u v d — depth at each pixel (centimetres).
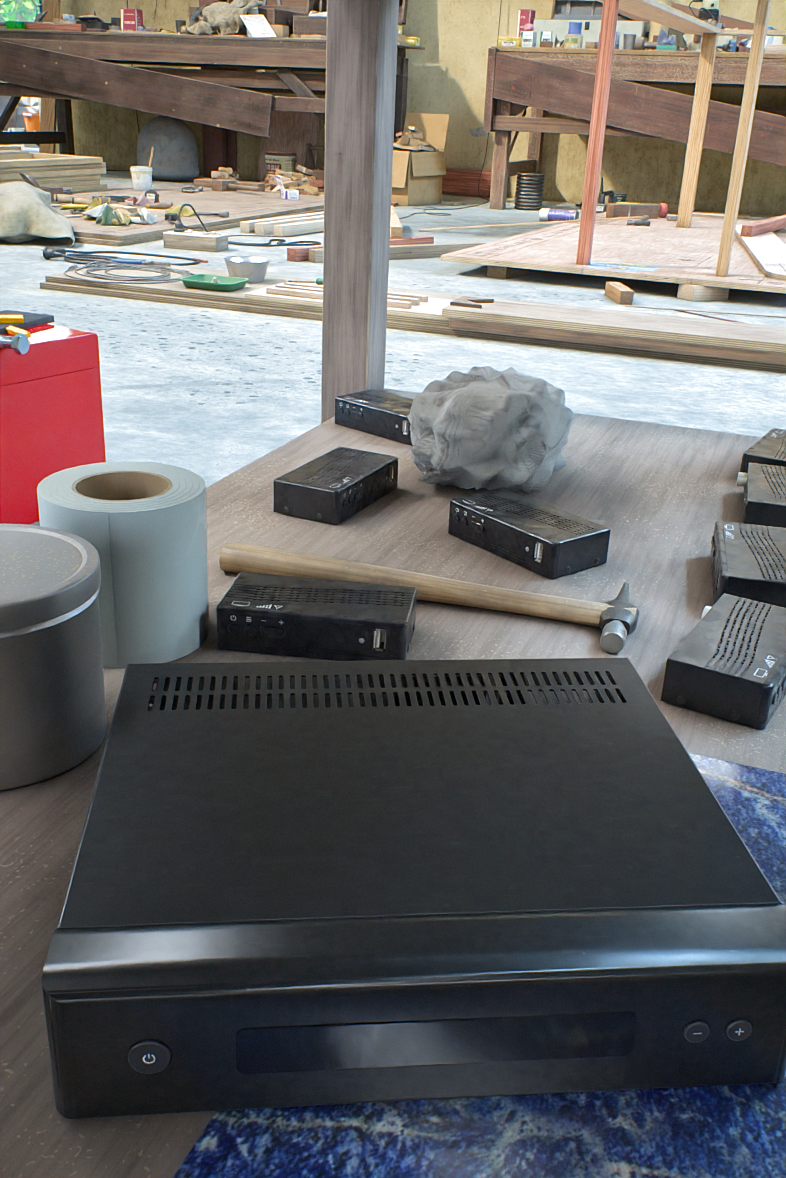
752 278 367.9
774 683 64.2
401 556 87.6
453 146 737.3
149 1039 37.1
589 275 407.6
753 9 650.7
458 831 44.8
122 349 258.3
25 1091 39.6
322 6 710.8
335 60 121.3
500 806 46.5
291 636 70.4
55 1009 36.3
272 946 38.4
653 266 386.7
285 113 765.7
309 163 725.2
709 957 38.8
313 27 677.2
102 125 820.2
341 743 50.6
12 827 53.5
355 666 57.5
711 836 45.1
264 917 39.7
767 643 68.9
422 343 279.9
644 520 97.8
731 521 98.5
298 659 70.8
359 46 119.9
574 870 42.7
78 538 60.3
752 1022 39.3
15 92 708.0
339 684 58.5
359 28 119.2
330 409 136.4
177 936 38.7
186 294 315.6
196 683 55.3
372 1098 39.0
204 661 70.0
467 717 53.1
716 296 364.8
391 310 295.7
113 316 295.3
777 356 263.1
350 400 120.5
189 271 344.7
